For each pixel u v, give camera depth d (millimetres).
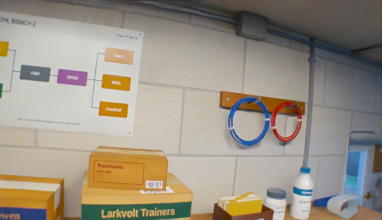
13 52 549
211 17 719
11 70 548
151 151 595
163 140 686
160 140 683
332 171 927
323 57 902
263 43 800
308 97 867
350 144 1091
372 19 640
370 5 565
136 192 482
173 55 695
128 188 487
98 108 624
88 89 615
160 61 682
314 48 868
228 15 755
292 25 789
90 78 616
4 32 541
